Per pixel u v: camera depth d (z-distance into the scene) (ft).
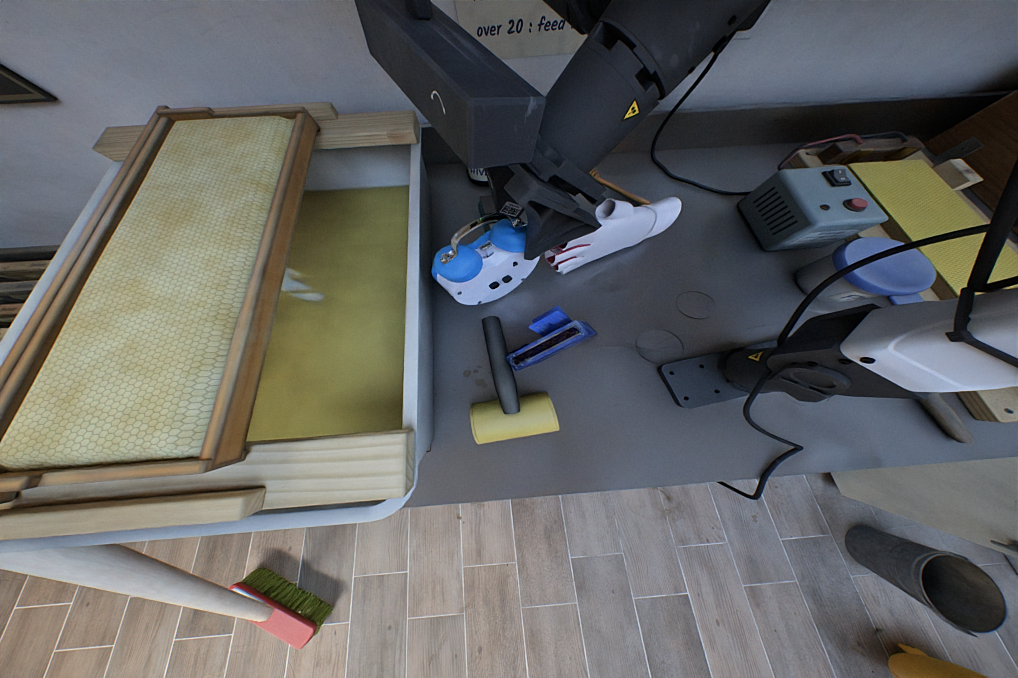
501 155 0.322
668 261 1.225
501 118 0.277
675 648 2.711
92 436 0.499
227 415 0.533
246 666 2.689
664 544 3.029
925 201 1.208
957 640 2.715
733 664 2.664
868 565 2.809
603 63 0.400
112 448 0.492
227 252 0.655
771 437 0.889
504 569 2.958
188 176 0.752
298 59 1.028
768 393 1.002
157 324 0.584
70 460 0.499
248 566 2.987
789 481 3.249
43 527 0.487
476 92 0.257
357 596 2.883
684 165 1.455
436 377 1.036
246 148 0.795
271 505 0.537
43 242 2.015
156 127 0.841
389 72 0.389
